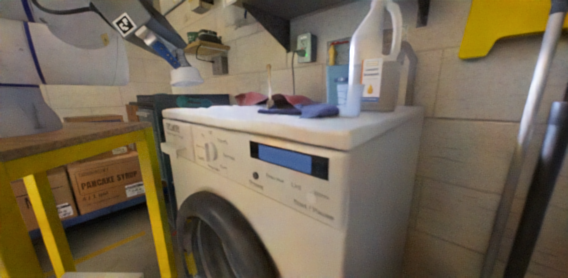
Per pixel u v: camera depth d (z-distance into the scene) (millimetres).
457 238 644
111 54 538
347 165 228
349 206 246
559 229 500
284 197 300
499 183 556
